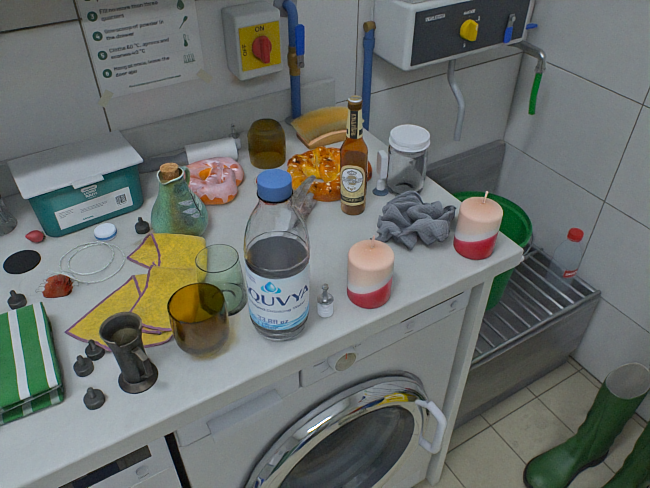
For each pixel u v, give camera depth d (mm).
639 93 1398
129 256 948
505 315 1918
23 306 861
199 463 933
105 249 968
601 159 1556
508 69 1671
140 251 958
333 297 837
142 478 833
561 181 1702
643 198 1484
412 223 1018
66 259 948
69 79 1043
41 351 743
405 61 1252
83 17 994
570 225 1729
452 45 1291
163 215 936
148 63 1100
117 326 718
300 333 824
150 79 1119
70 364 780
